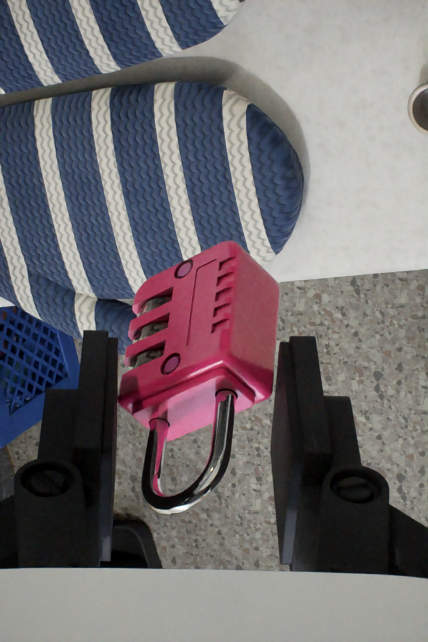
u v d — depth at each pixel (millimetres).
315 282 1765
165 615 214
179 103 621
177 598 218
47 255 685
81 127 649
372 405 1787
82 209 663
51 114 658
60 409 277
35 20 639
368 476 258
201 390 287
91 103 645
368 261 622
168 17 606
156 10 607
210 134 616
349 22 587
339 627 214
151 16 610
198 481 274
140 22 613
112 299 689
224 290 296
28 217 681
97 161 649
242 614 215
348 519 247
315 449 259
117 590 220
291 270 644
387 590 223
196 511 1993
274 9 602
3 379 1867
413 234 607
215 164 619
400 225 609
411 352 1733
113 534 2084
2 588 219
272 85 615
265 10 604
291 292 1787
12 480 2152
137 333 308
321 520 246
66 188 663
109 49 628
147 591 220
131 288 670
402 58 581
